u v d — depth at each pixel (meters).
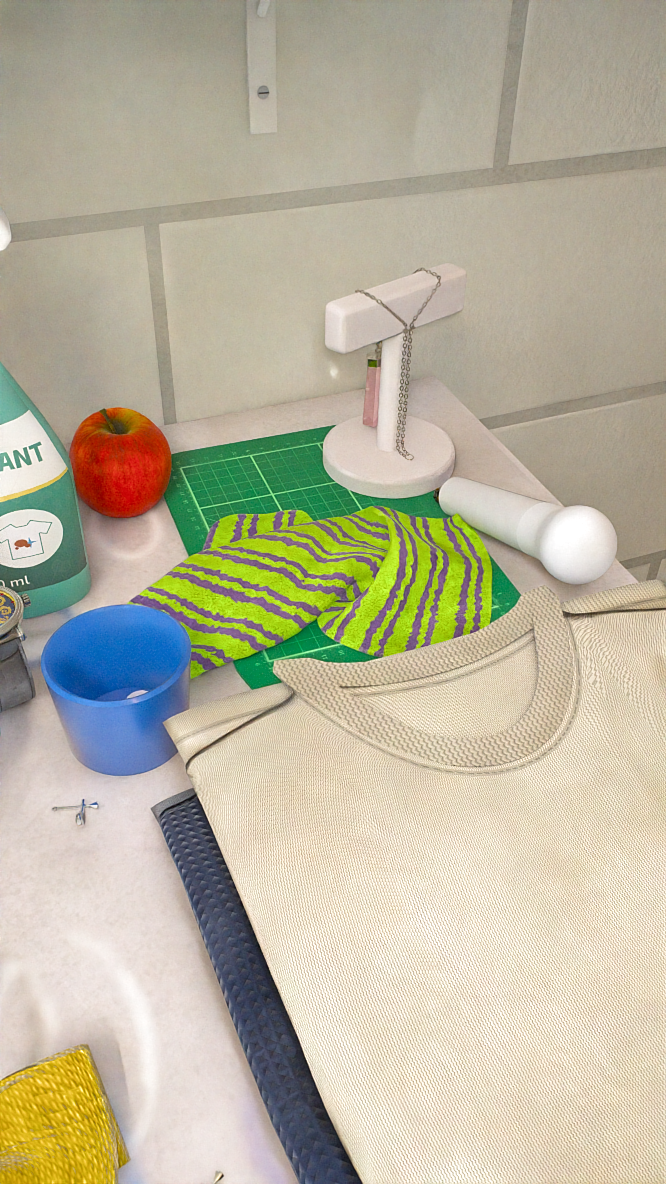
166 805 0.462
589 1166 0.294
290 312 0.723
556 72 0.689
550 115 0.707
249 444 0.714
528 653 0.471
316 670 0.456
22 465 0.515
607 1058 0.321
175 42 0.587
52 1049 0.387
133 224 0.643
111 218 0.636
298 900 0.357
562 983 0.341
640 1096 0.312
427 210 0.716
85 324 0.670
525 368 0.840
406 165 0.689
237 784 0.397
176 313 0.690
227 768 0.404
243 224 0.670
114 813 0.472
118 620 0.502
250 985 0.369
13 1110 0.347
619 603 0.494
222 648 0.538
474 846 0.383
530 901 0.365
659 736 0.428
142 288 0.670
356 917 0.353
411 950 0.345
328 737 0.423
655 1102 0.311
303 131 0.648
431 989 0.334
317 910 0.354
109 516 0.640
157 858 0.453
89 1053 0.366
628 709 0.441
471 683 0.456
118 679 0.523
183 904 0.436
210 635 0.551
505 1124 0.301
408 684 0.455
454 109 0.678
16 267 0.630
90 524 0.643
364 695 0.448
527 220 0.753
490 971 0.342
